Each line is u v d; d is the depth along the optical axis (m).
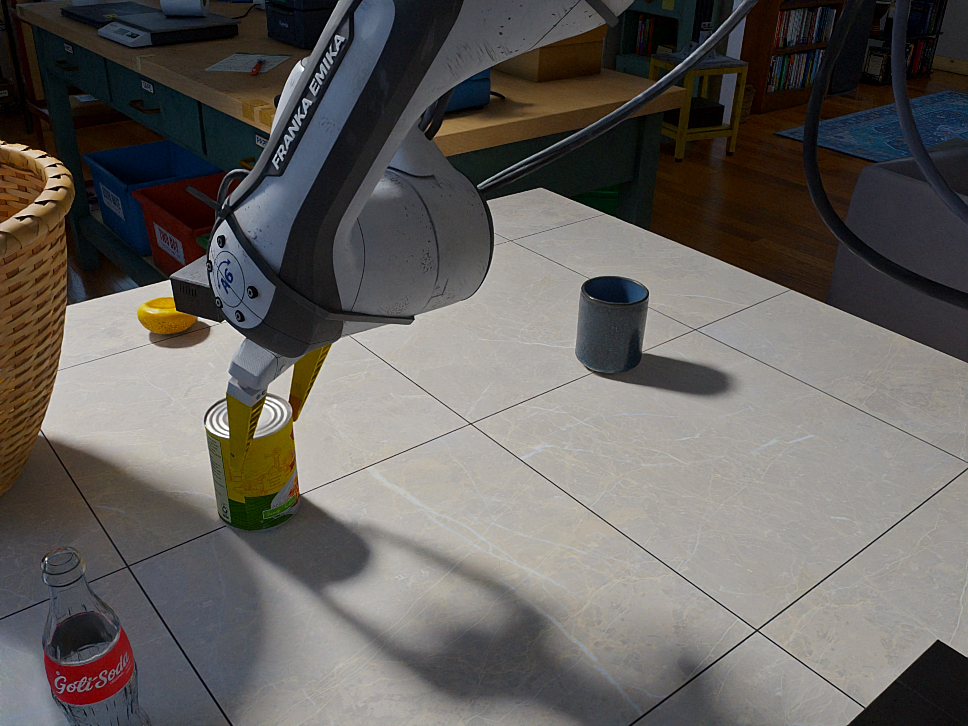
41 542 0.780
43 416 0.825
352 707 0.640
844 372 1.082
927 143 4.959
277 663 0.673
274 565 0.765
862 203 2.104
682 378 1.059
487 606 0.731
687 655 0.690
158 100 2.143
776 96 5.446
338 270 0.484
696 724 0.634
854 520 0.837
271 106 1.698
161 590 0.735
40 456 0.890
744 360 1.101
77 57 2.533
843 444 0.947
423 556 0.781
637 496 0.862
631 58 4.813
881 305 2.115
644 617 0.724
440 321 1.170
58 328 0.788
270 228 0.470
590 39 1.964
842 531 0.823
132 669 0.565
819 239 3.638
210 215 2.808
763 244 3.571
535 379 1.048
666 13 4.550
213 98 1.819
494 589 0.748
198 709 0.634
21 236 0.668
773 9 5.123
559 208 1.554
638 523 0.827
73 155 2.987
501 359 1.087
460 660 0.681
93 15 2.454
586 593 0.747
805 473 0.901
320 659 0.678
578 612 0.728
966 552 0.801
